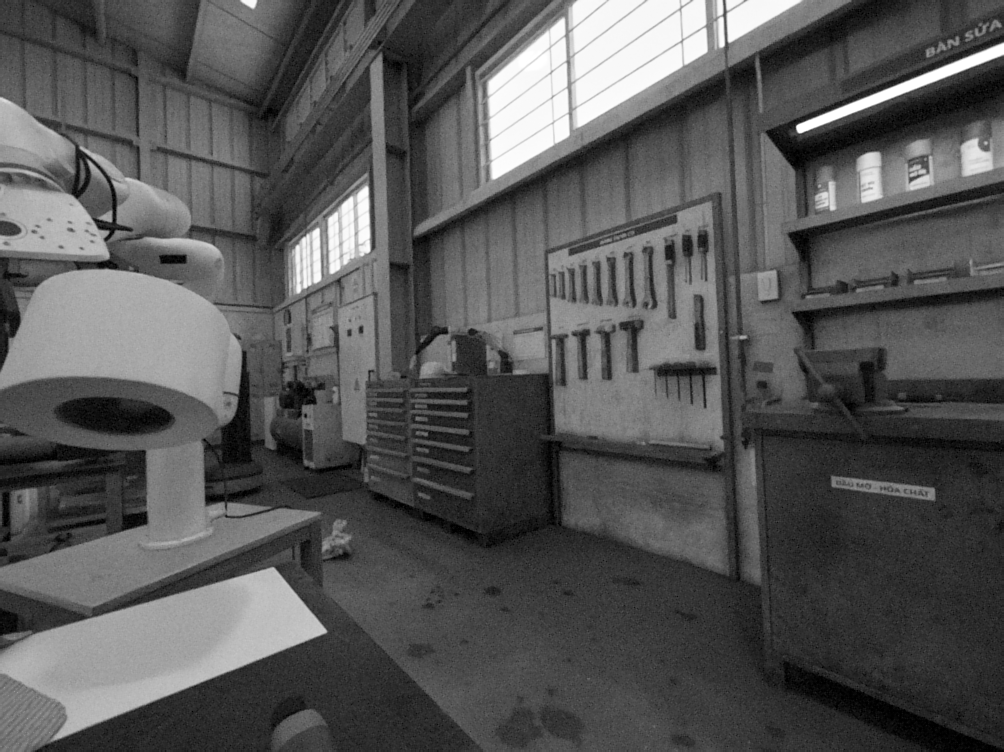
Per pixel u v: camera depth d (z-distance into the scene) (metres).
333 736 0.320
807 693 1.305
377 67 4.088
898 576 1.108
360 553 2.505
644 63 2.416
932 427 1.033
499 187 3.194
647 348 2.325
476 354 3.242
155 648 0.436
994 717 0.988
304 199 7.320
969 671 1.017
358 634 0.449
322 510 3.391
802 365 1.131
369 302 4.278
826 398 1.035
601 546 2.480
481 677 1.426
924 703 1.075
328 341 5.951
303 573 0.600
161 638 0.453
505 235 3.469
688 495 2.201
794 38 1.818
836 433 1.200
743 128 2.129
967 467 1.014
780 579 1.310
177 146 7.473
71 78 6.650
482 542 2.518
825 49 1.877
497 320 3.560
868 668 1.156
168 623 0.482
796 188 1.789
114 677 0.394
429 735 0.318
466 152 3.844
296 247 7.402
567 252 2.734
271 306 8.190
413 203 4.248
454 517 2.697
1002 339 1.389
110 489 1.443
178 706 0.356
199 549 0.809
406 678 0.380
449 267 4.075
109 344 0.339
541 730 1.204
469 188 3.826
